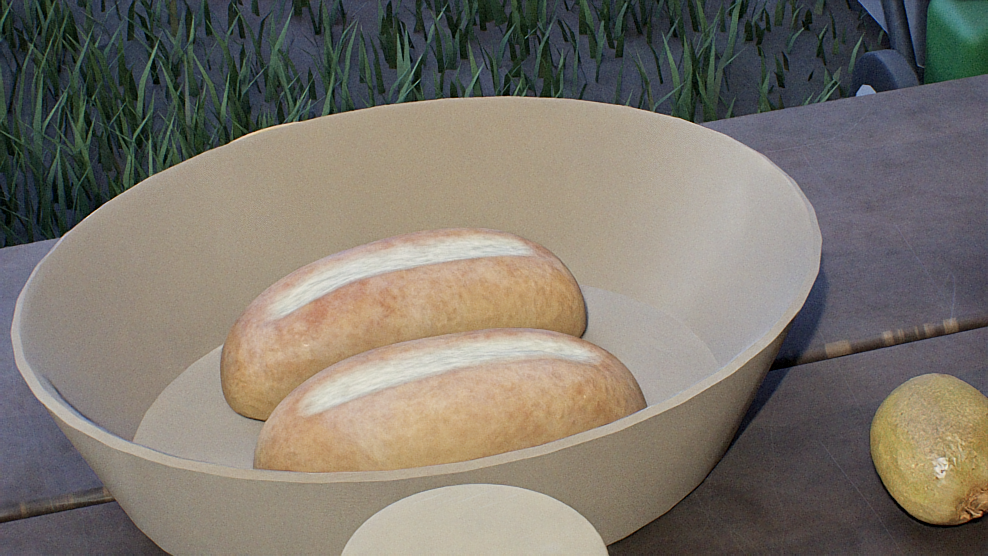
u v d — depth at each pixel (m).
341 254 0.928
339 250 0.988
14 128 2.556
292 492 0.797
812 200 1.049
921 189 1.054
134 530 0.885
